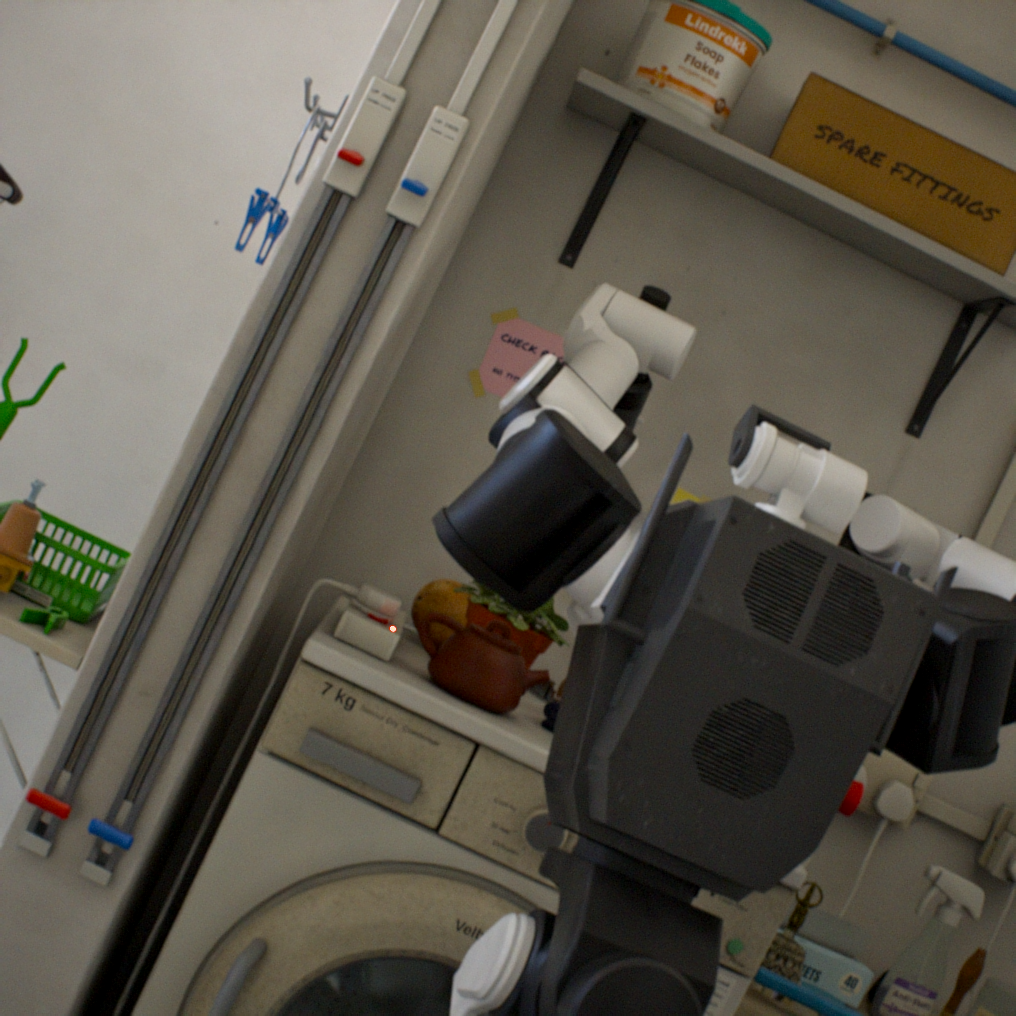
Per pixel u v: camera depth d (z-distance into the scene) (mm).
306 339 2200
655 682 1775
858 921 2947
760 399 2915
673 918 1817
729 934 2337
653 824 1795
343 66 2884
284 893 2334
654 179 2900
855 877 2945
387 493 2908
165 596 2207
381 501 2908
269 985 2283
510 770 2324
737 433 2024
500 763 2324
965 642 1922
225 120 2882
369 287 2188
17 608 2302
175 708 2200
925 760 1949
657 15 2720
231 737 2915
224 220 2888
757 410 2019
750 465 1982
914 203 2684
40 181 2879
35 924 2217
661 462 2915
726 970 2343
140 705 2210
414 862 2332
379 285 2182
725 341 2911
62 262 2884
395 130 2194
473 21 2191
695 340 2910
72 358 2890
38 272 2884
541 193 2897
